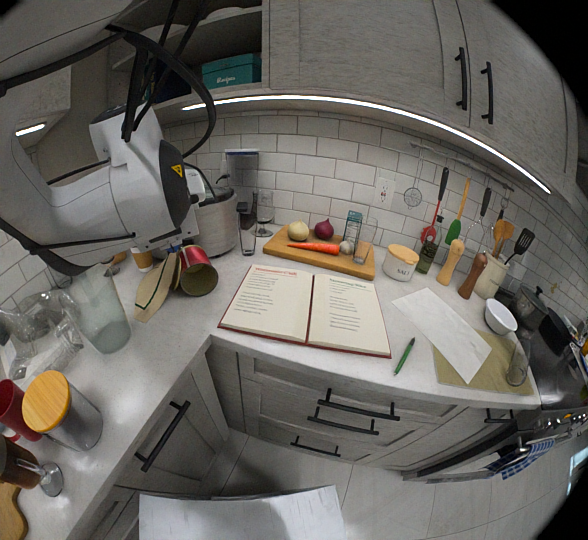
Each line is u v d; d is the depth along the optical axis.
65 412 0.175
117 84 0.449
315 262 0.626
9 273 0.368
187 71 0.087
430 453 0.503
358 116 0.526
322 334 0.403
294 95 0.389
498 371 0.278
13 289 0.389
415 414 0.383
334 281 0.545
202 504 0.263
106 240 0.164
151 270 0.588
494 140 0.188
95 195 0.145
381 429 0.487
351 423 0.517
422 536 0.353
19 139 0.204
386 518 0.533
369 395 0.412
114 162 0.148
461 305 0.484
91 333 0.405
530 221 0.346
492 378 0.270
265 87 0.354
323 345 0.395
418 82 0.214
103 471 0.190
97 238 0.162
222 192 0.636
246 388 0.580
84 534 0.125
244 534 0.217
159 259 0.667
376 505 0.613
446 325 0.422
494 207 0.440
